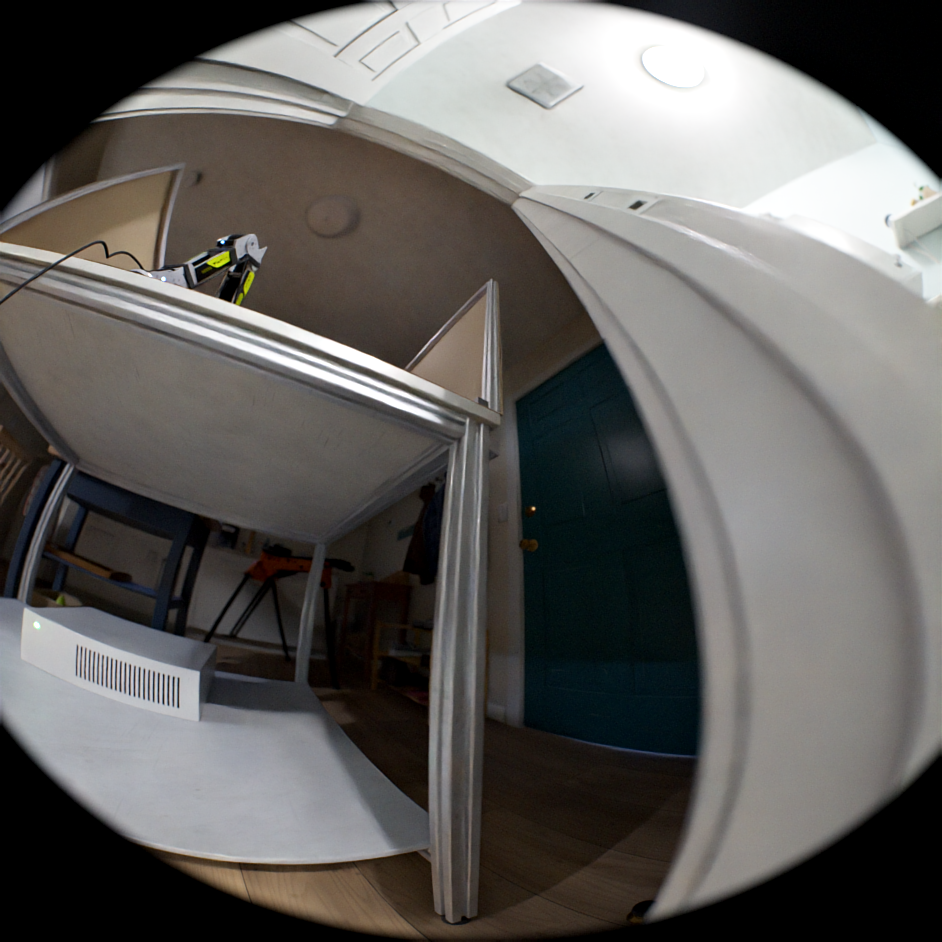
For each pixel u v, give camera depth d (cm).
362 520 72.9
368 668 152.5
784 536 6.6
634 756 51.2
